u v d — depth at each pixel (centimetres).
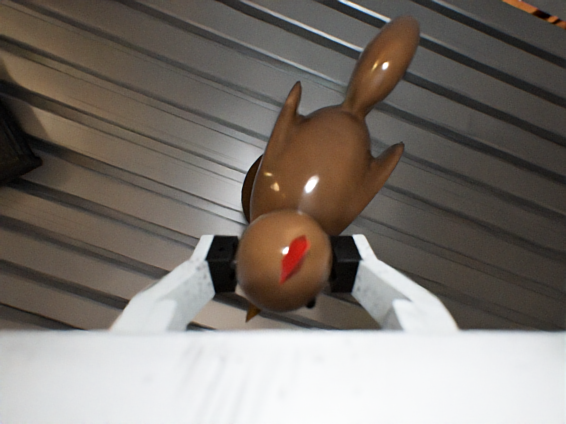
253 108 17.9
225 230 17.9
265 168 10.8
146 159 17.4
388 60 8.9
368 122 18.4
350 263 8.1
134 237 17.5
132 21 17.2
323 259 7.2
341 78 18.2
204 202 18.9
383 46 8.9
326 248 7.5
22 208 16.9
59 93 17.0
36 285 17.1
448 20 18.7
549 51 19.4
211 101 17.7
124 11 17.2
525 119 19.3
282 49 17.9
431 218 18.8
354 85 10.2
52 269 17.1
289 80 18.0
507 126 19.1
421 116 18.8
